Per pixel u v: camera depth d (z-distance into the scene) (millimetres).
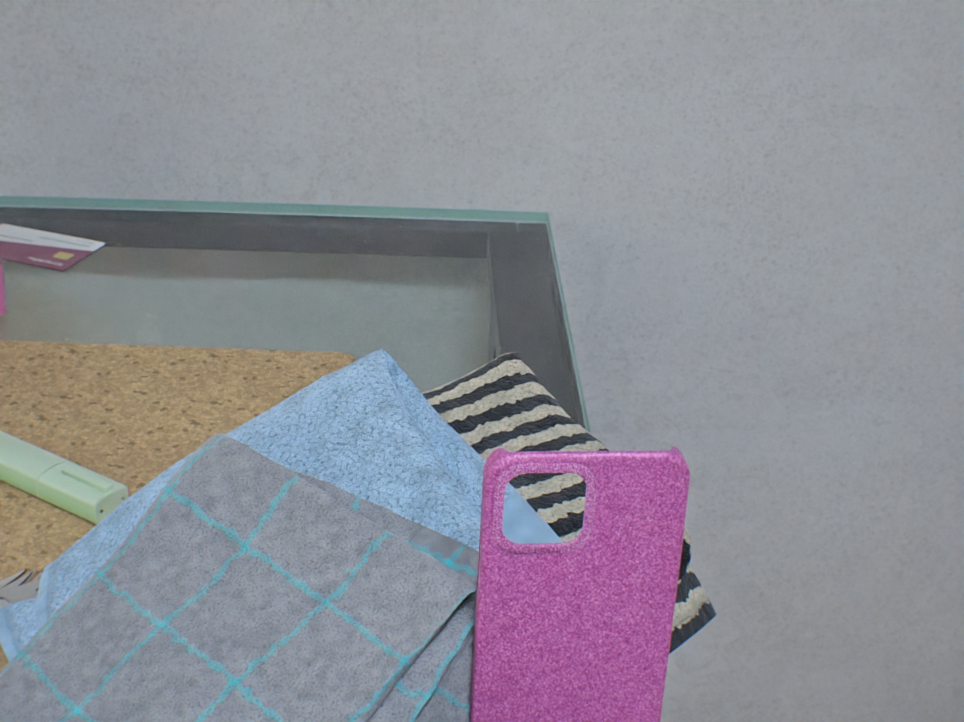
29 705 639
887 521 1395
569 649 628
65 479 816
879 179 1268
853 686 1466
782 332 1319
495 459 594
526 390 806
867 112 1245
